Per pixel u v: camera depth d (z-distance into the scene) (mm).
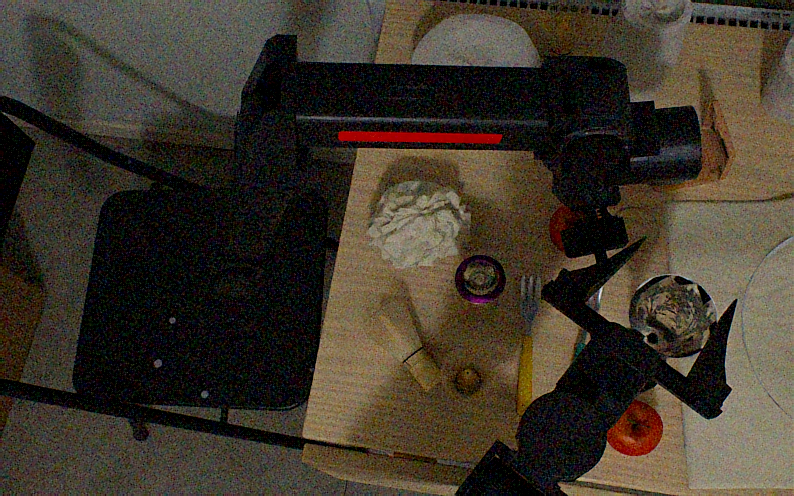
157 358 1281
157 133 1884
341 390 960
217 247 868
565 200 772
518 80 618
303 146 632
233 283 914
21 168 1208
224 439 1687
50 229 1874
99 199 1890
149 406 1721
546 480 623
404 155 1055
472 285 875
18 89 1812
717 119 957
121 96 1765
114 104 1808
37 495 1677
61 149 1941
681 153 668
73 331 1789
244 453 1674
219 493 1652
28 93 1823
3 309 1666
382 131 612
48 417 1730
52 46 1605
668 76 1064
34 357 1776
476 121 606
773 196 999
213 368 1269
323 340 982
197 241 1342
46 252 1856
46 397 1127
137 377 1273
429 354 967
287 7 1357
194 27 1459
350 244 1020
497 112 607
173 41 1516
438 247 953
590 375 627
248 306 1298
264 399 1247
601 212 792
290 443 1484
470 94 611
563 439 598
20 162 1204
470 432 934
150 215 1363
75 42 1576
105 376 1278
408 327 935
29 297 1751
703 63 1066
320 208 1345
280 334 1279
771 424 895
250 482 1654
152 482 1669
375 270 1006
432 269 1001
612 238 785
